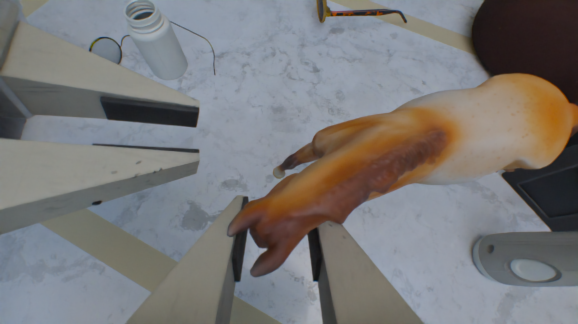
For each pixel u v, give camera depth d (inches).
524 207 11.60
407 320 2.44
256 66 13.99
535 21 11.82
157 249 10.18
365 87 13.79
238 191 11.25
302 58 14.36
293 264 10.21
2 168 2.53
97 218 10.52
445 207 11.42
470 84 14.23
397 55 14.80
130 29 10.89
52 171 2.70
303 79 13.80
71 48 3.29
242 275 9.97
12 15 3.04
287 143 12.27
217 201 11.03
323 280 3.11
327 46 14.81
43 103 3.33
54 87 3.09
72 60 3.24
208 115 12.65
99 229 10.36
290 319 9.48
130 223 10.51
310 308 9.65
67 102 3.37
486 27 13.73
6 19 2.97
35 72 2.99
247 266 10.10
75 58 3.27
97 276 9.71
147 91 3.55
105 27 14.54
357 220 11.01
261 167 11.73
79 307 9.30
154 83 3.64
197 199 11.02
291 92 13.43
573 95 12.40
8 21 2.99
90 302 9.38
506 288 10.25
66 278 9.64
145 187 3.54
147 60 12.14
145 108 3.57
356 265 3.00
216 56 14.12
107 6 15.18
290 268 10.15
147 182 3.40
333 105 13.24
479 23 14.32
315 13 15.81
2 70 2.85
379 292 2.69
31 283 9.52
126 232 10.36
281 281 9.95
